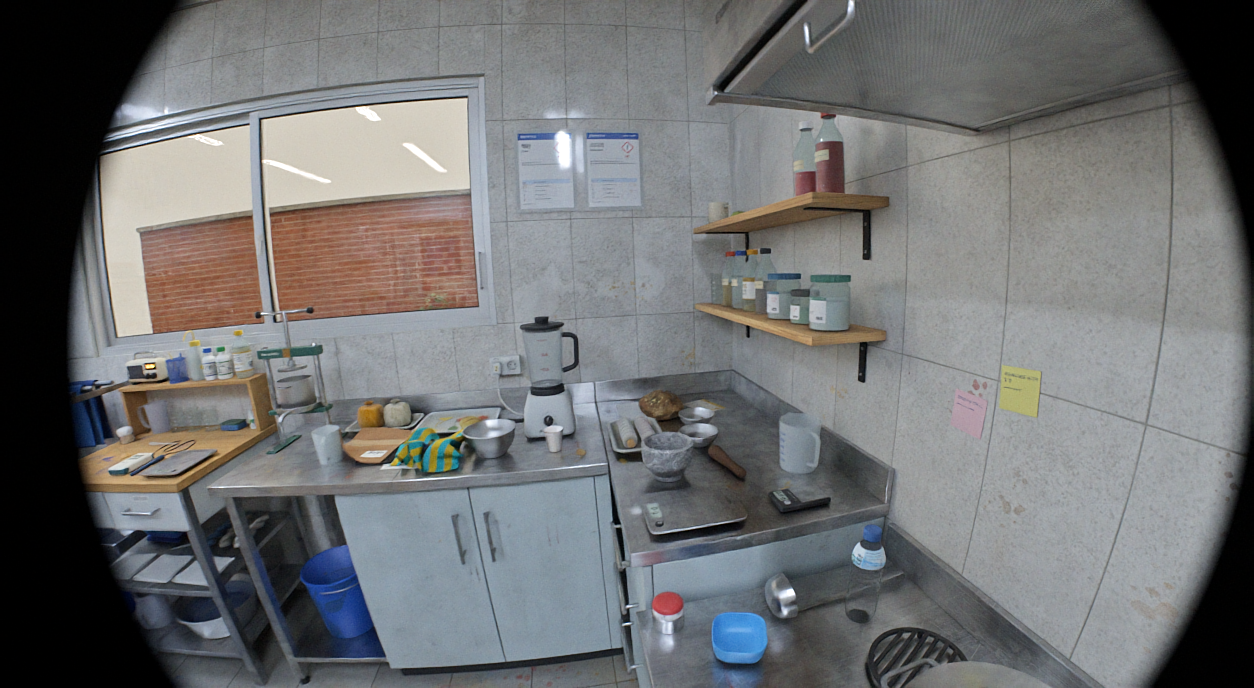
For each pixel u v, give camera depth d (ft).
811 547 3.045
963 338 2.421
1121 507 1.483
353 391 5.349
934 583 2.581
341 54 4.565
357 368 5.315
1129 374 1.467
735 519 2.994
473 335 5.582
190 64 4.056
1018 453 2.056
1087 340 1.659
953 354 2.507
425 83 4.953
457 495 3.944
